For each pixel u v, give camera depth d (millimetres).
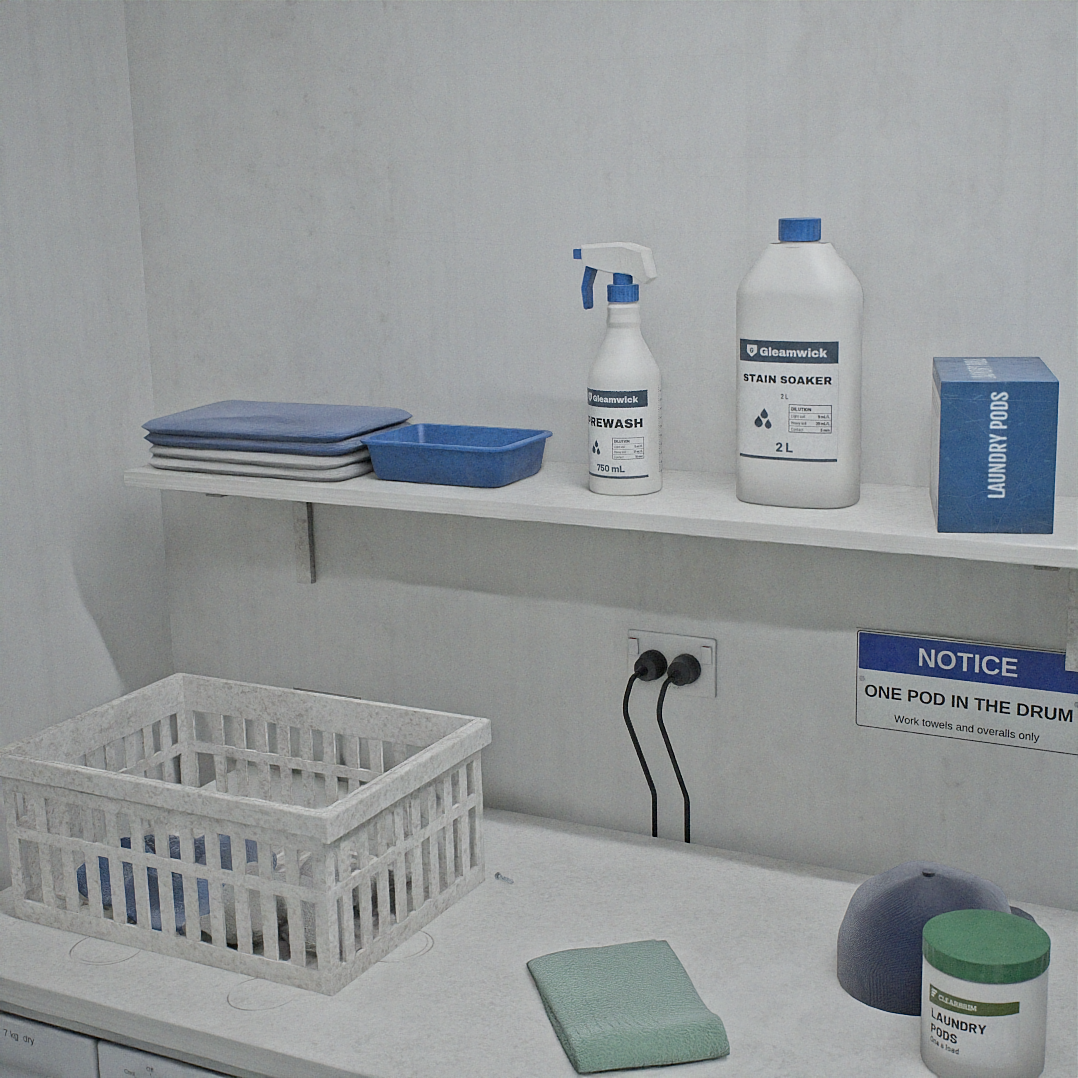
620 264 1886
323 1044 1673
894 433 1928
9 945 1902
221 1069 1760
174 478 2122
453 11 2077
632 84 1988
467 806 1983
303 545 2337
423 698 2311
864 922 1724
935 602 1946
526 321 2118
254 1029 1705
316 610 2366
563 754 2225
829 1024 1684
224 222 2303
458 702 2286
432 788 1911
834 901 1955
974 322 1860
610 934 1888
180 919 1919
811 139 1903
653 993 1708
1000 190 1818
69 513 2296
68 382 2274
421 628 2289
